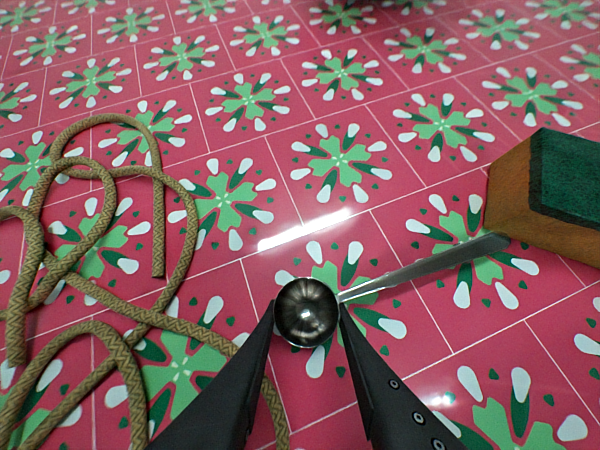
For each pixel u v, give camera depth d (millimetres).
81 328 140
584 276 153
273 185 192
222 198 189
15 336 138
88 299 159
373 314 149
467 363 136
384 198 183
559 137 145
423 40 268
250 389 76
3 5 346
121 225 182
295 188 190
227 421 64
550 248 156
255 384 80
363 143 207
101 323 141
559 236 144
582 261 154
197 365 140
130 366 129
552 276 154
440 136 207
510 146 200
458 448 58
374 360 89
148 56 274
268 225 177
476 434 122
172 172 201
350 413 128
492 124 211
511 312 146
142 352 144
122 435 127
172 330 137
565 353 136
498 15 285
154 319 136
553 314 145
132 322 152
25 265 151
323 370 137
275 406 123
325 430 125
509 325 143
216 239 174
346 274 160
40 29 311
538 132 150
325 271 161
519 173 153
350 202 183
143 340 147
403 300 151
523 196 141
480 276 156
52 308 157
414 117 218
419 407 69
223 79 251
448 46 262
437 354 138
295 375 136
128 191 195
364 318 148
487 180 187
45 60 280
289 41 276
